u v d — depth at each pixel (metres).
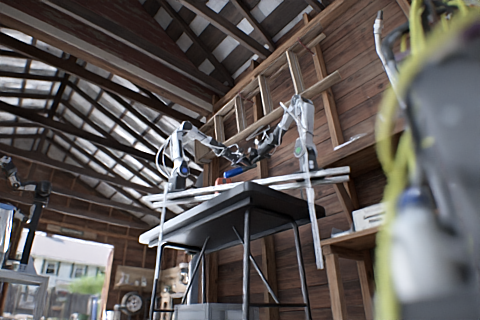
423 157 0.322
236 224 1.629
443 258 0.281
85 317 9.482
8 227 1.897
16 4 2.047
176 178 1.412
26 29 2.089
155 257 8.778
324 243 1.190
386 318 0.252
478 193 0.215
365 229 1.071
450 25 0.270
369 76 1.738
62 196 7.694
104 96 5.539
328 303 1.488
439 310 0.245
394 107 0.333
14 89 5.207
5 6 1.959
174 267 8.152
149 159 4.572
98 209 8.222
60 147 7.156
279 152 2.168
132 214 8.768
